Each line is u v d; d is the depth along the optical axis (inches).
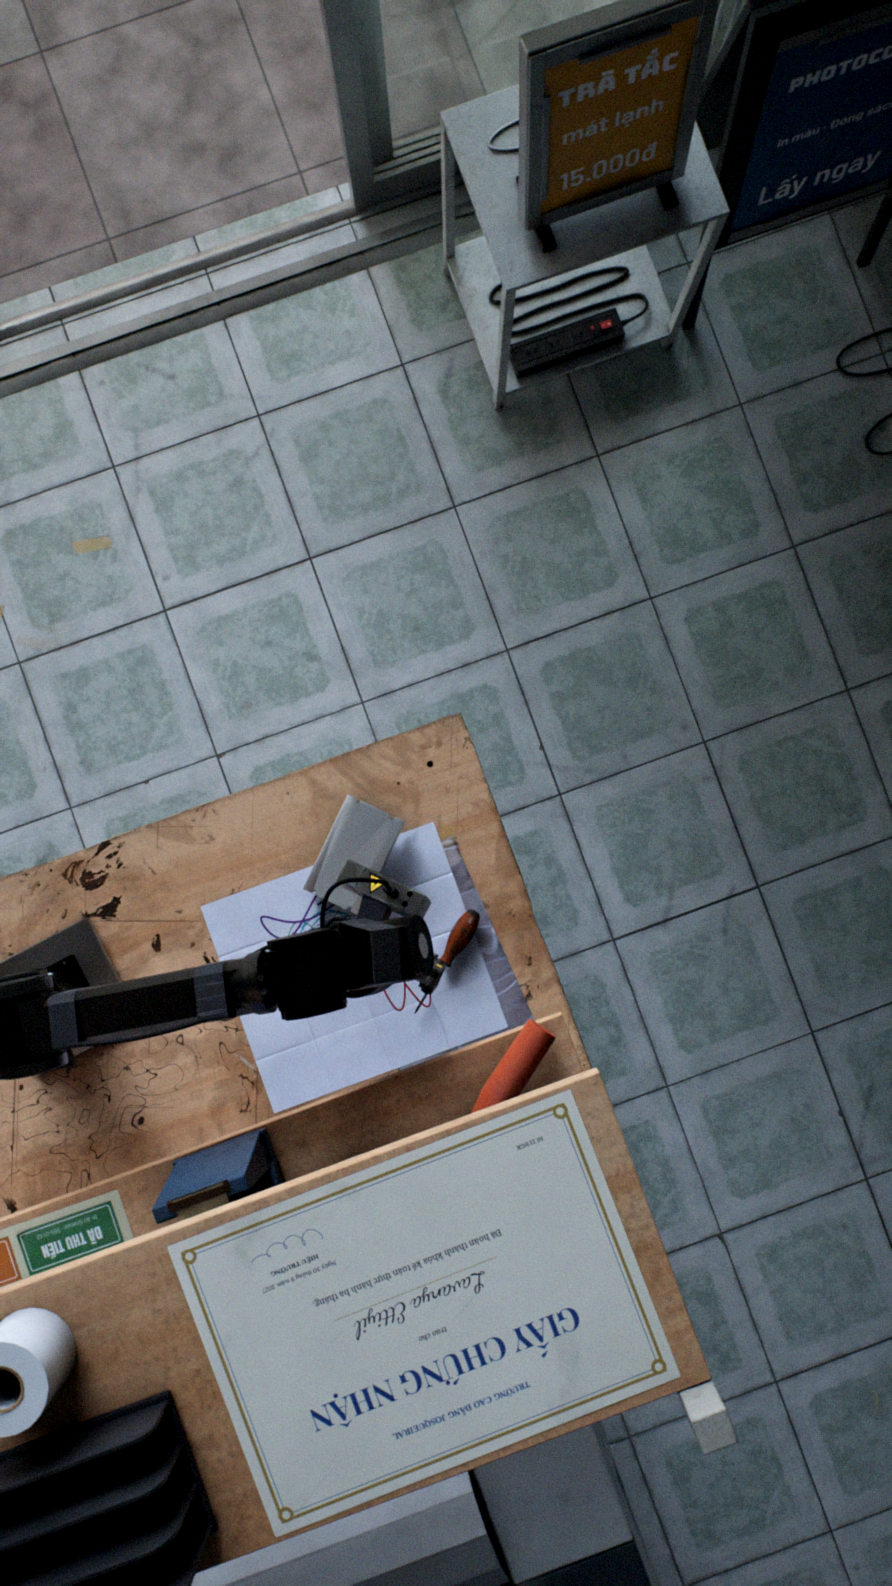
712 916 93.94
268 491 94.60
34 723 93.69
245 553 94.40
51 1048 42.73
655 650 94.61
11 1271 44.58
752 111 73.17
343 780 60.39
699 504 95.07
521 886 60.34
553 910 93.77
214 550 94.37
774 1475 92.49
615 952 93.73
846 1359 92.89
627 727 94.36
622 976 93.67
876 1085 93.66
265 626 94.22
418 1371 33.07
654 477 95.09
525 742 94.20
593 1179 33.32
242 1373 33.00
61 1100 59.63
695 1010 93.66
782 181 80.99
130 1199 44.77
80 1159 59.54
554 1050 45.20
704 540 94.97
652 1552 92.15
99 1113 59.64
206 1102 59.73
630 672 94.52
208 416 94.74
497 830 60.42
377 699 94.15
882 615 94.97
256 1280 33.09
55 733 93.69
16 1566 31.50
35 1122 59.57
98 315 94.89
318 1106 44.99
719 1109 93.42
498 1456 33.04
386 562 94.54
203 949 60.00
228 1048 59.84
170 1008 42.04
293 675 94.12
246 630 94.19
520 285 74.64
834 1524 92.43
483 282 92.20
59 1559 31.02
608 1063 93.42
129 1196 44.77
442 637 94.40
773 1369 92.78
